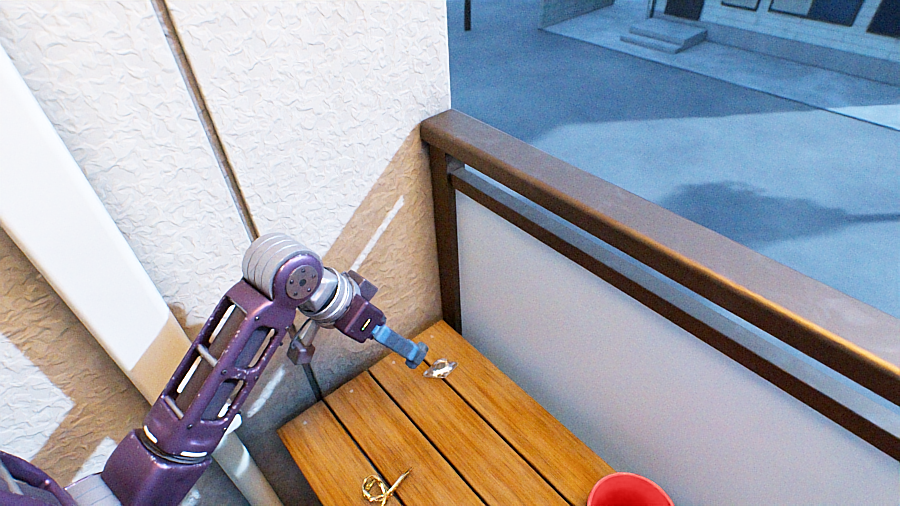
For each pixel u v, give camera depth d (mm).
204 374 495
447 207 798
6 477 387
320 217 692
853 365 395
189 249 588
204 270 614
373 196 738
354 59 607
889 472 447
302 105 592
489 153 638
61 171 416
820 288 439
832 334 402
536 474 735
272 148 594
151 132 499
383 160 717
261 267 496
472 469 744
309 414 824
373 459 762
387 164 725
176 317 621
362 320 585
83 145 466
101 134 471
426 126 710
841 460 479
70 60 429
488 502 708
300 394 853
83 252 459
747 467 580
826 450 487
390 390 854
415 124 723
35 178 407
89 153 473
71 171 422
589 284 644
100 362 584
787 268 460
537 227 655
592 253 605
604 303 638
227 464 747
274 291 494
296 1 529
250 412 793
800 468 521
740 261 469
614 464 806
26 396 547
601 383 727
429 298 966
